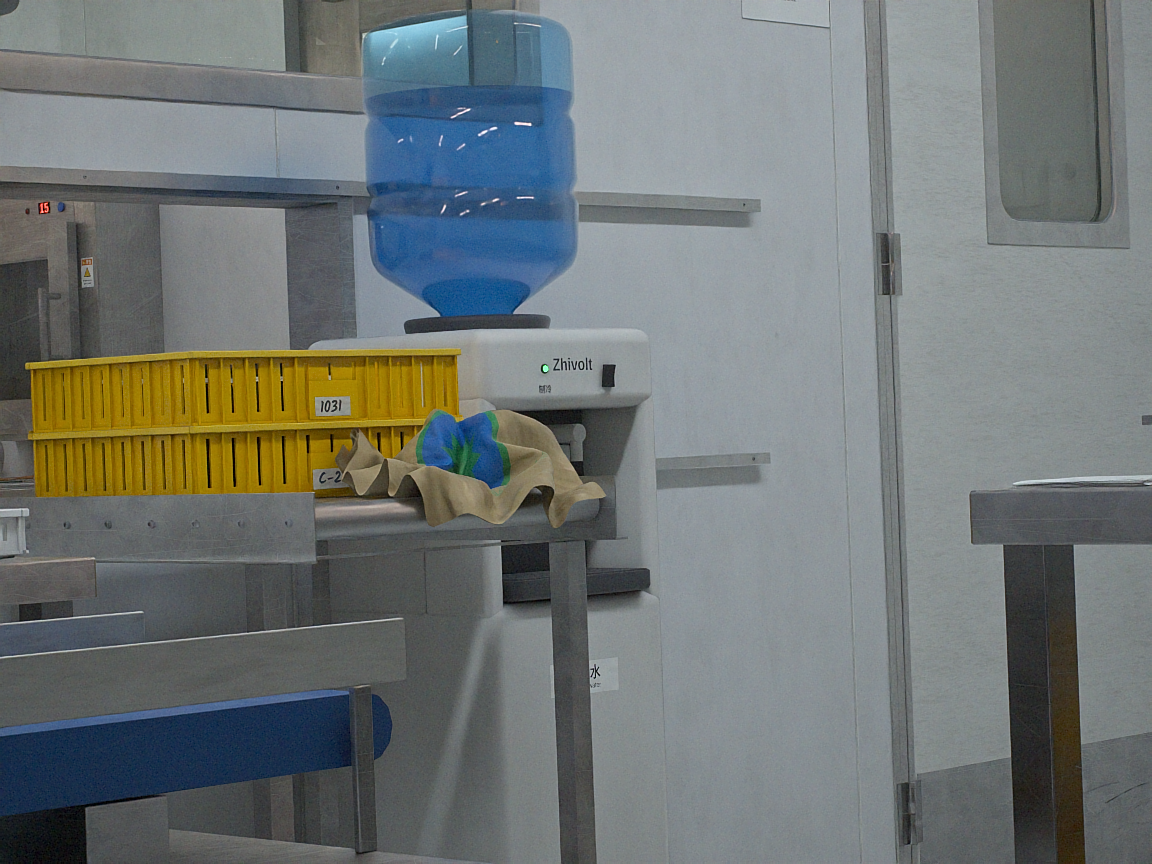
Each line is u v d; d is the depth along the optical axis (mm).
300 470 3281
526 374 3607
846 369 4705
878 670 4742
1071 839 2180
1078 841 2186
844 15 4726
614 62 4337
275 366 3264
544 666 3615
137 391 3249
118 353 7620
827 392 4669
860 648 4711
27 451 8155
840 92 4714
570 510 3302
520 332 3611
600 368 3701
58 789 1131
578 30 4284
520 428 3287
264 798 3048
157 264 7718
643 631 3744
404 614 3661
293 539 3030
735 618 4495
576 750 3364
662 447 4388
